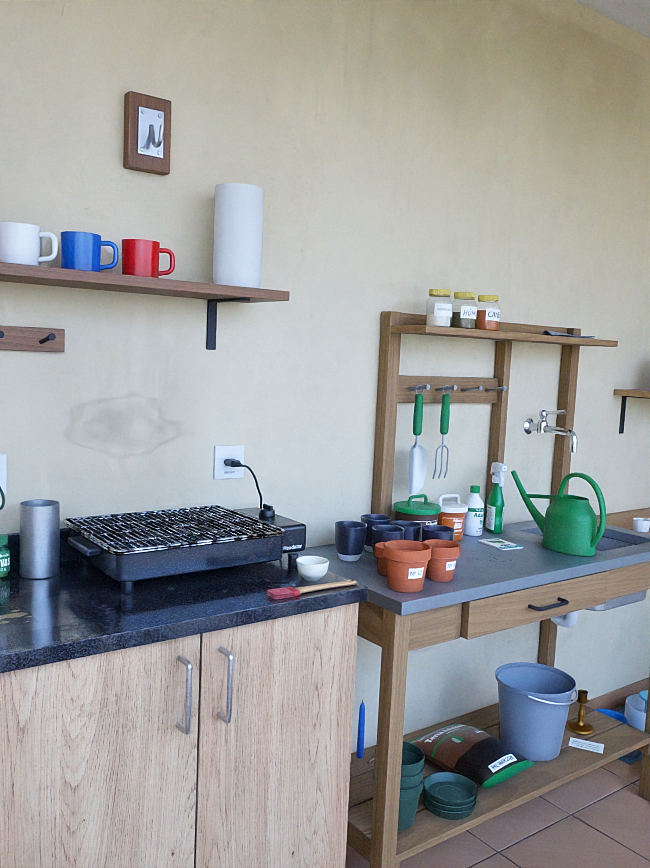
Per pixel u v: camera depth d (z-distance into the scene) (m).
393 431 2.237
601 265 2.809
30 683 1.257
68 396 1.714
